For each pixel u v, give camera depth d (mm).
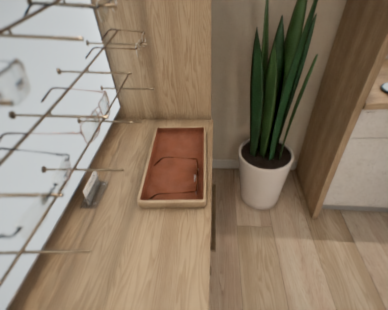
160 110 1081
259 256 1458
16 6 555
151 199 779
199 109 1068
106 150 963
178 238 688
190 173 853
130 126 1072
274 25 1363
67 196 715
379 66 1048
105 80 942
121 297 593
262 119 1380
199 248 666
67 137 710
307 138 1700
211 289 1342
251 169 1459
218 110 1674
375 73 1065
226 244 1513
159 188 810
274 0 1300
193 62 951
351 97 1187
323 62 1466
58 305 591
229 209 1690
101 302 589
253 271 1401
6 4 532
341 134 1264
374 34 1051
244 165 1491
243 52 1448
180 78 991
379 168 1384
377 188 1470
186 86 1009
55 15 674
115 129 1059
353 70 1182
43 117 501
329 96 1402
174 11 858
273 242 1517
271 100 1270
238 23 1364
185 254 656
